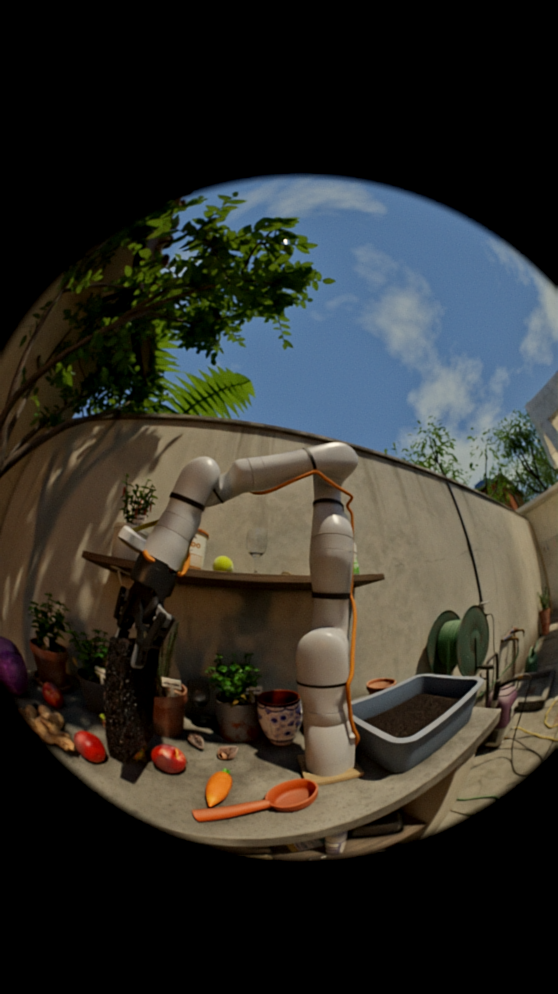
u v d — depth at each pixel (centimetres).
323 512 43.0
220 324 78.8
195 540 53.6
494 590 111.9
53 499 47.0
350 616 72.4
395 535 97.7
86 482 57.7
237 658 54.3
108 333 27.8
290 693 41.5
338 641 29.8
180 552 27.6
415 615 81.0
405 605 81.8
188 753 19.4
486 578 113.2
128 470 67.9
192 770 14.0
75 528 49.2
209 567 64.8
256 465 37.6
